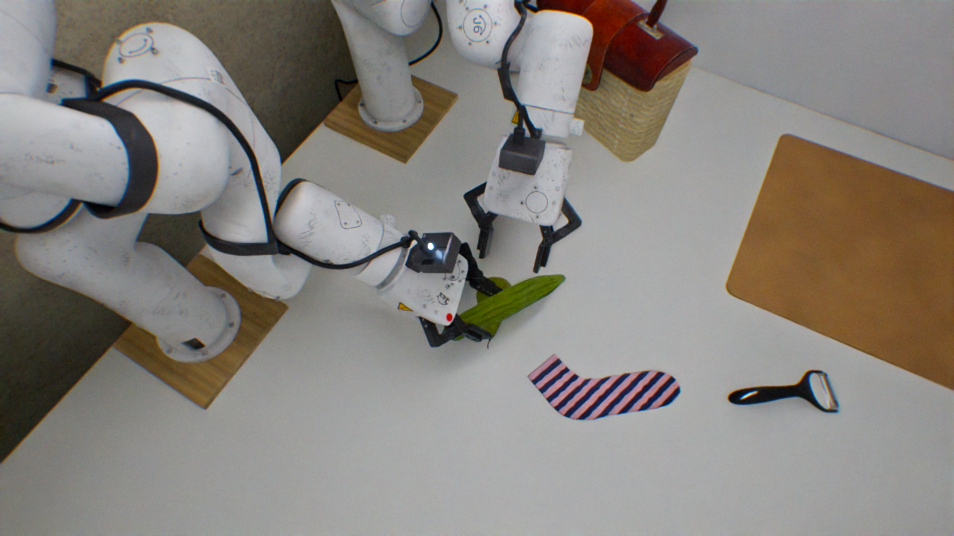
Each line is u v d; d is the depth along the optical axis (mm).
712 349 797
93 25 780
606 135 950
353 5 758
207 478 725
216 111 379
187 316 713
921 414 748
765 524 688
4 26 306
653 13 772
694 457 727
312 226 557
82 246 537
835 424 744
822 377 775
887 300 826
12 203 442
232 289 841
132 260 596
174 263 680
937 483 707
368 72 881
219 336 793
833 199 913
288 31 1104
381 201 930
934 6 787
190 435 752
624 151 936
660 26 802
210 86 391
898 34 839
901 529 683
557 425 750
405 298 630
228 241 525
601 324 818
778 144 970
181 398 776
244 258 539
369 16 752
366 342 811
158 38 378
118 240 569
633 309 829
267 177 499
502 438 743
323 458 735
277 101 1170
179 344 755
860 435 737
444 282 665
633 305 832
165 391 781
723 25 971
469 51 563
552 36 576
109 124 325
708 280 850
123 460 738
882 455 724
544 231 669
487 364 792
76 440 751
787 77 987
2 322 872
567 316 825
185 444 746
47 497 717
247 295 836
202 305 735
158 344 790
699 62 1055
